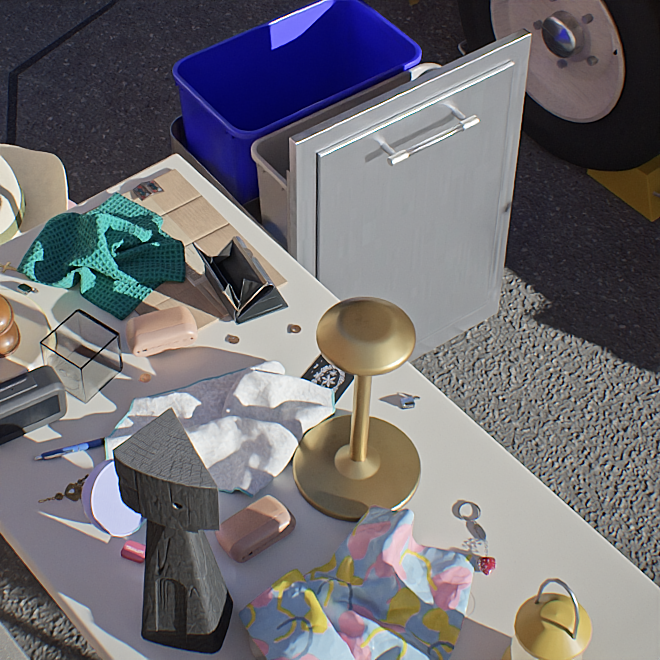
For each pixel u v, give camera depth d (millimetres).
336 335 1849
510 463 2072
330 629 1826
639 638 1880
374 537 1917
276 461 2052
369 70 3179
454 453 2085
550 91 3510
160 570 1796
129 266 2305
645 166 3402
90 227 2298
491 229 3029
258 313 2251
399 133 2679
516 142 2922
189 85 2926
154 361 2197
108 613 1906
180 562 1776
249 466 2051
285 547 1978
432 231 2911
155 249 2317
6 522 2001
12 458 2074
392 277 2920
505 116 2838
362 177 2688
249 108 3160
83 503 1951
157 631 1865
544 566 1957
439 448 2090
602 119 3372
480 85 2738
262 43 3081
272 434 2063
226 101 3110
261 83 3141
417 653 1836
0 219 2679
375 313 1865
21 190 2766
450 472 2062
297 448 2075
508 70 2762
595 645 1874
